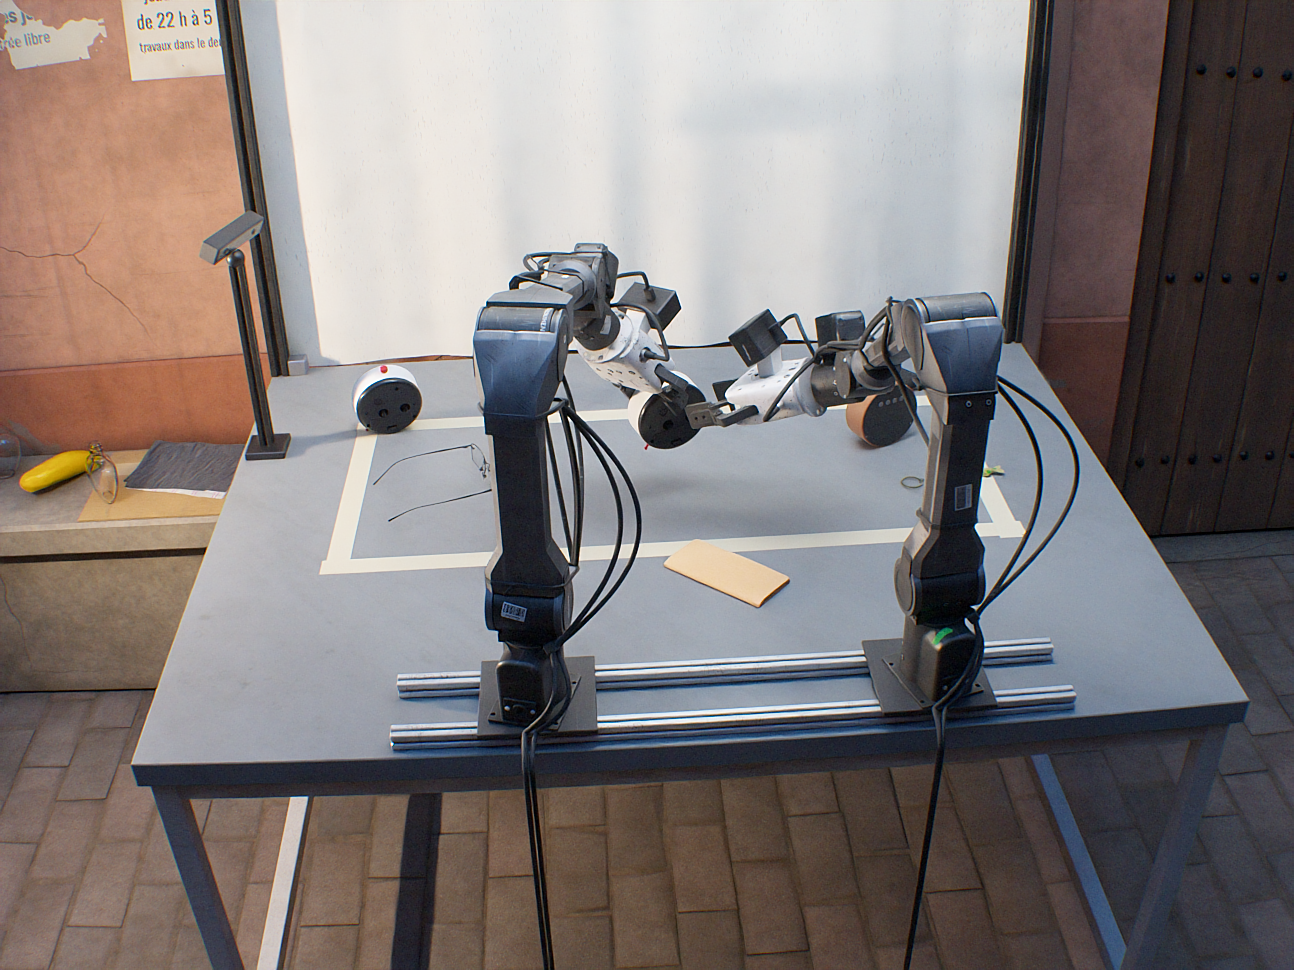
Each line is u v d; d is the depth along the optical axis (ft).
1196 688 4.893
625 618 5.401
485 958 6.991
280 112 6.675
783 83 6.771
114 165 7.909
